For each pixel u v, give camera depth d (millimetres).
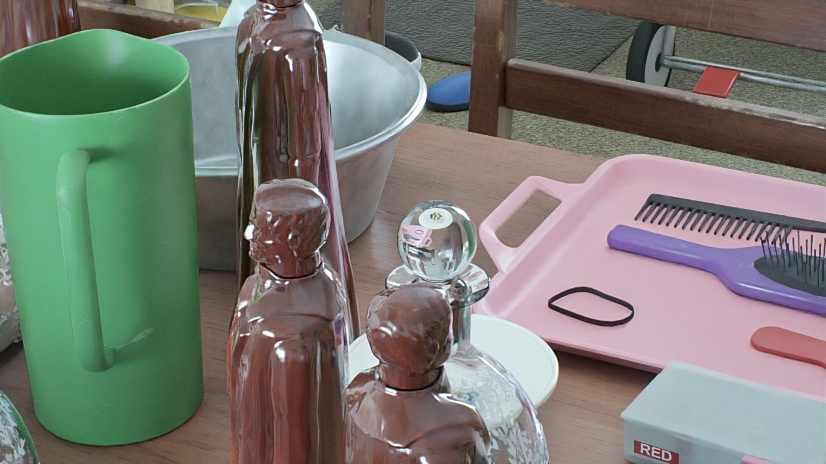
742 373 1272
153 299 1176
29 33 1664
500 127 1724
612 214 1480
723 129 1618
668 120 1641
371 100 1533
